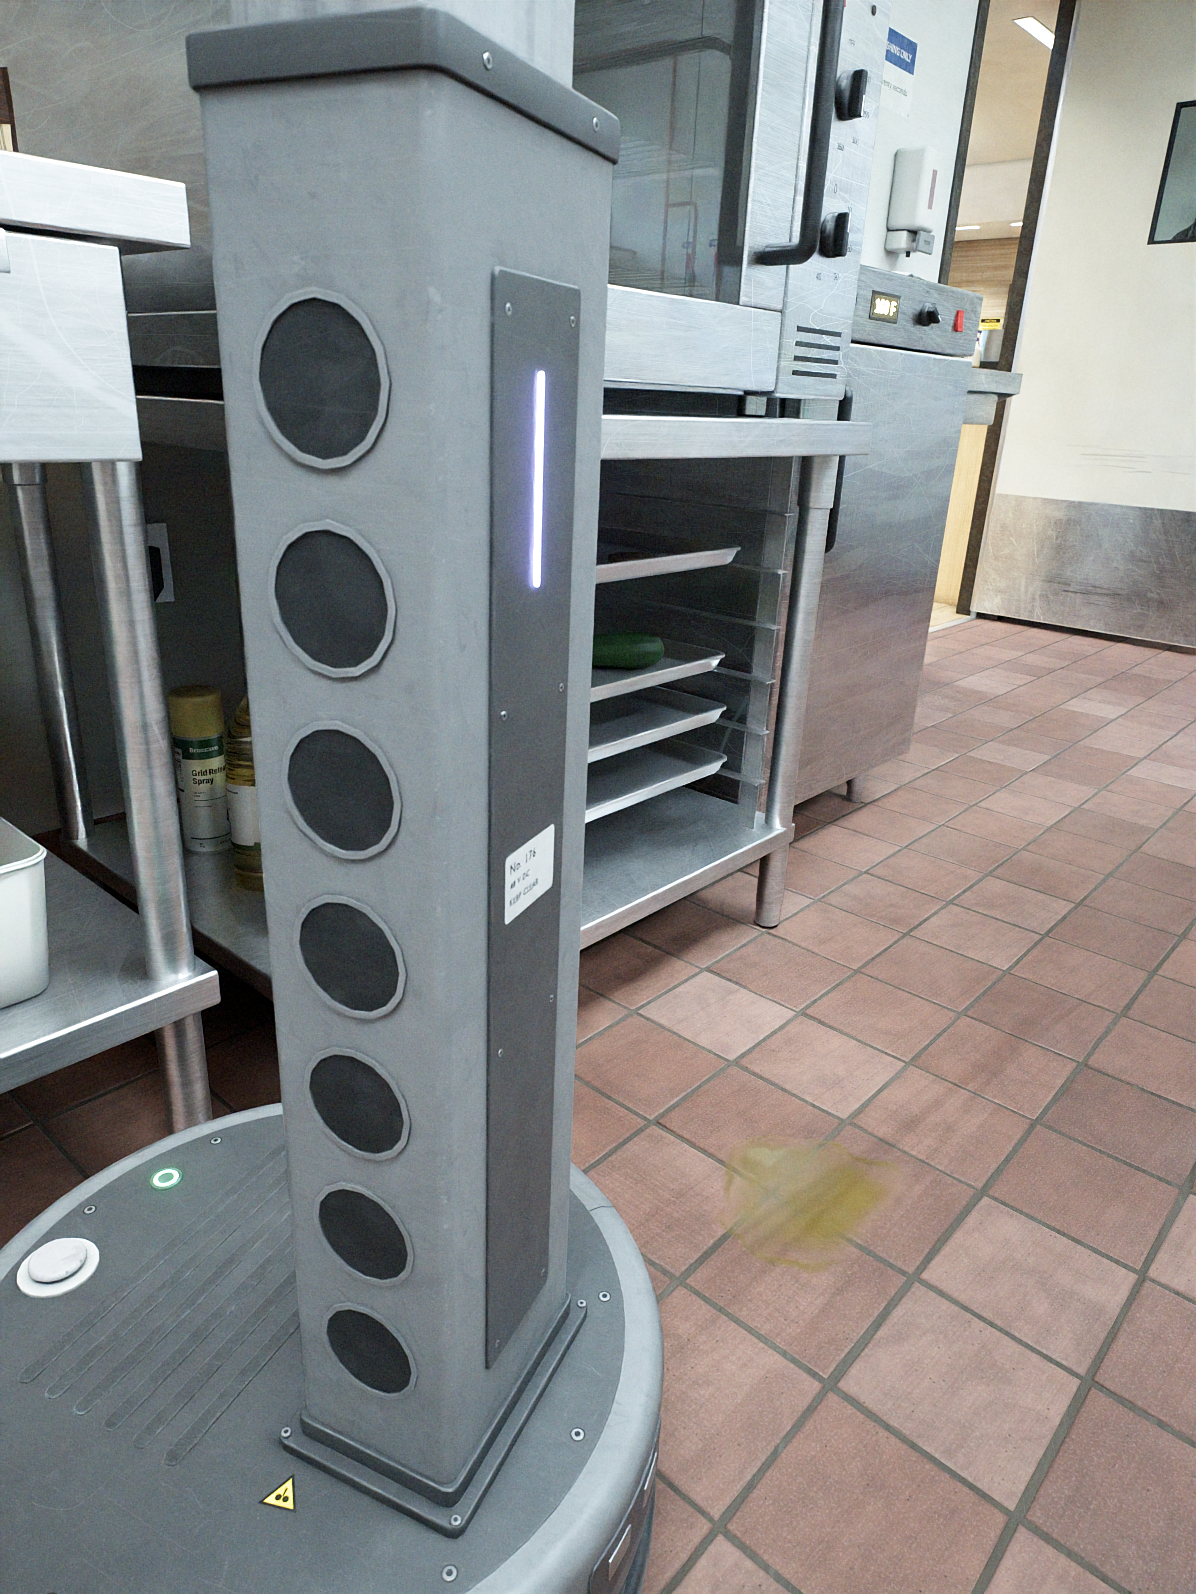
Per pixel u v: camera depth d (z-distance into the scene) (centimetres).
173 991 90.4
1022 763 241.9
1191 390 342.4
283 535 37.8
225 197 34.4
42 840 150.6
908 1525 75.4
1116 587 372.2
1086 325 358.5
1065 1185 109.5
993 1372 87.7
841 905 168.9
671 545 148.1
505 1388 56.7
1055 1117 120.0
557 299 38.9
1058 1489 78.4
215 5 76.1
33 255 65.1
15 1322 62.5
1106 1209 106.4
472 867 41.7
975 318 178.3
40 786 149.0
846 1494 77.3
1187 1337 91.8
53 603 128.9
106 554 77.7
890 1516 75.9
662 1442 80.6
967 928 163.3
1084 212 350.7
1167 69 326.0
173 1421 57.0
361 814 40.4
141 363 95.8
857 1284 96.0
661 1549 73.0
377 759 39.2
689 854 143.5
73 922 100.3
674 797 163.9
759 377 119.4
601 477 173.5
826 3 102.8
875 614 180.7
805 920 163.3
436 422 34.0
